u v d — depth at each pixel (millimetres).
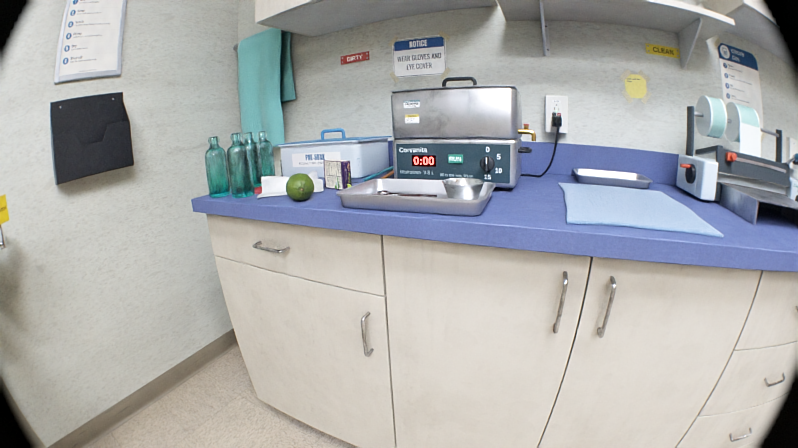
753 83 526
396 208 567
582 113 879
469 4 890
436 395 680
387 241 621
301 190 664
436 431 717
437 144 730
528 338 549
